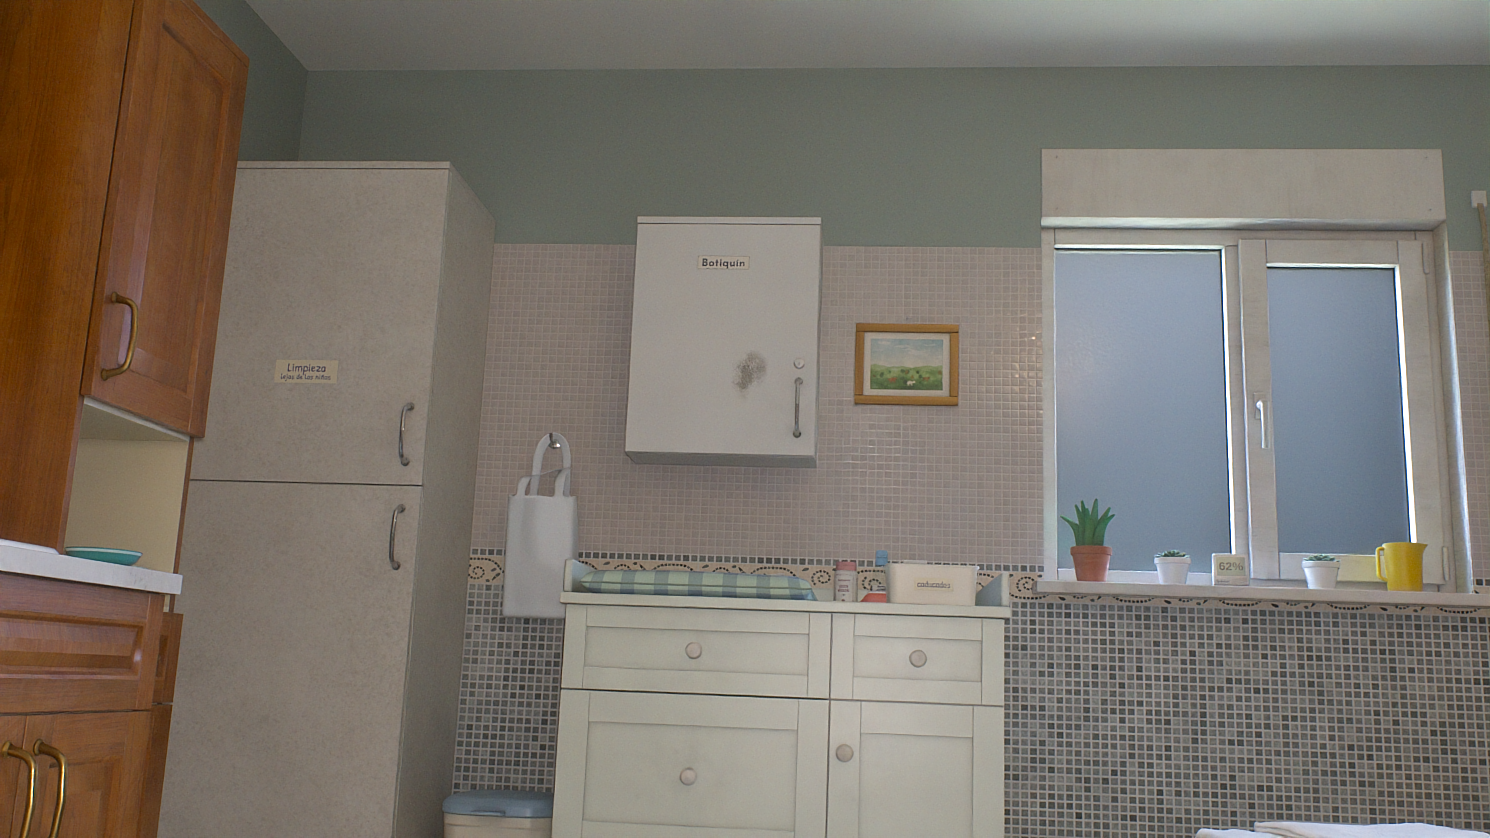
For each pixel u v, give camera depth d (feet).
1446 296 10.888
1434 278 11.086
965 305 11.115
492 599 10.982
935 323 11.108
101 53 7.261
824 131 11.564
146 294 7.391
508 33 11.279
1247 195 11.099
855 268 11.266
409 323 10.091
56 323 6.965
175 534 7.904
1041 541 10.673
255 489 9.939
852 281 11.245
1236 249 11.288
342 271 10.225
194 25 7.848
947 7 10.565
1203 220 11.145
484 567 11.041
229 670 9.682
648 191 11.601
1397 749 10.122
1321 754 10.164
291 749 9.526
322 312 10.172
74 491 8.016
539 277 11.506
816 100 11.628
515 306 11.473
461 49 11.602
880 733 8.483
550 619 10.905
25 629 5.459
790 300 10.647
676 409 10.553
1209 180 11.153
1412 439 10.771
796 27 10.981
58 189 7.120
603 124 11.765
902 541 10.773
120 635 6.163
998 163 11.364
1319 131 11.165
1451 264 10.818
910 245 11.289
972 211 11.300
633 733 8.647
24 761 5.302
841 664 8.589
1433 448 10.742
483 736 10.765
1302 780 10.139
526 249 11.568
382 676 9.572
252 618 9.744
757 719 8.568
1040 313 11.044
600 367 11.295
